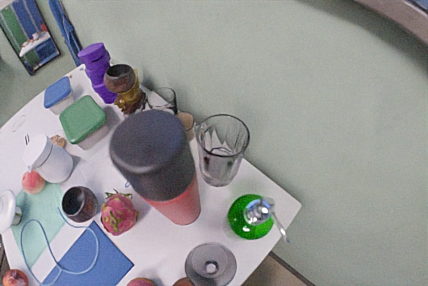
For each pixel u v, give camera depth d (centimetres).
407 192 13.2
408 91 8.9
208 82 34.1
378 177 17.0
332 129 20.0
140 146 12.4
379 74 10.8
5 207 26.5
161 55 39.3
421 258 11.9
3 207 26.0
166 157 12.0
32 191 33.0
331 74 15.6
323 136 21.9
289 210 34.2
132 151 12.2
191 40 28.7
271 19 16.3
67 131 39.6
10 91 105.3
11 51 84.7
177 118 14.0
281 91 23.0
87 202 30.9
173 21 27.8
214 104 37.9
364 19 8.7
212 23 22.7
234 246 31.0
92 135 42.5
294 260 65.9
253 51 21.7
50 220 32.8
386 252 20.0
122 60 60.9
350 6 8.8
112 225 24.2
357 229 25.2
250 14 17.6
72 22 83.8
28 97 126.8
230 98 32.6
